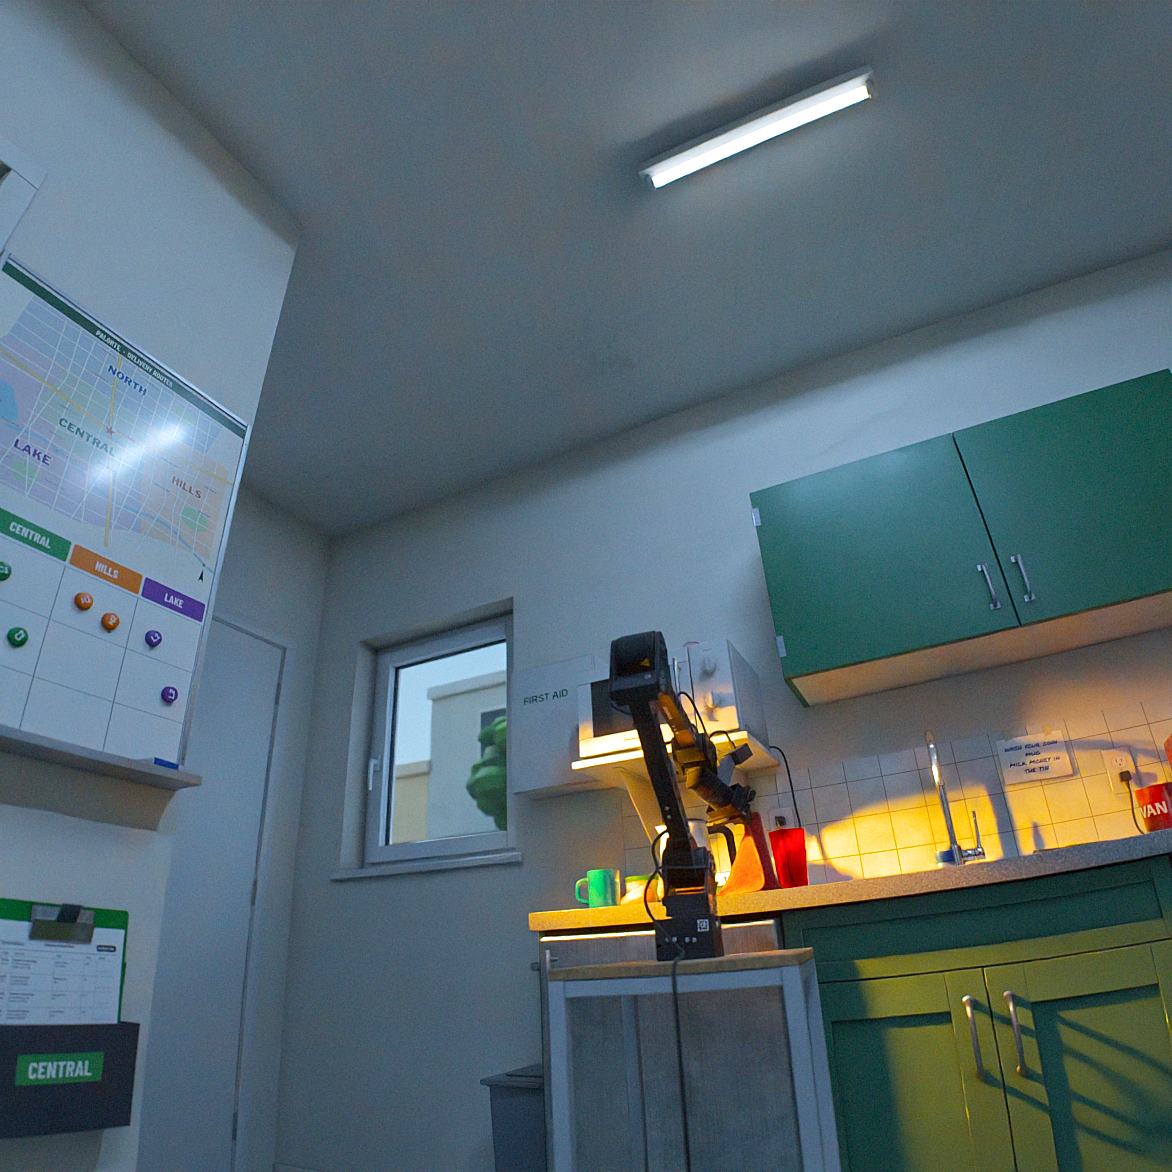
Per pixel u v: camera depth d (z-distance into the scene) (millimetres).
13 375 1121
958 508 1841
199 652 1347
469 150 1822
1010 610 1682
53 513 1142
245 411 1629
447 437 2867
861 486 1997
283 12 1474
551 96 1705
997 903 1255
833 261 2188
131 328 1382
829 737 2058
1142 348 2043
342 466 2990
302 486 3095
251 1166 2214
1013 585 1701
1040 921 1215
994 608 1700
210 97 1629
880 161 1881
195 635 1351
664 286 2259
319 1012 2466
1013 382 2208
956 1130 1138
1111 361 2077
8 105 1192
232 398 1600
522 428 2844
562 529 2836
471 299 2267
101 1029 946
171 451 1398
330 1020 2433
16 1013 883
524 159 1854
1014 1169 1064
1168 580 1531
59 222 1267
